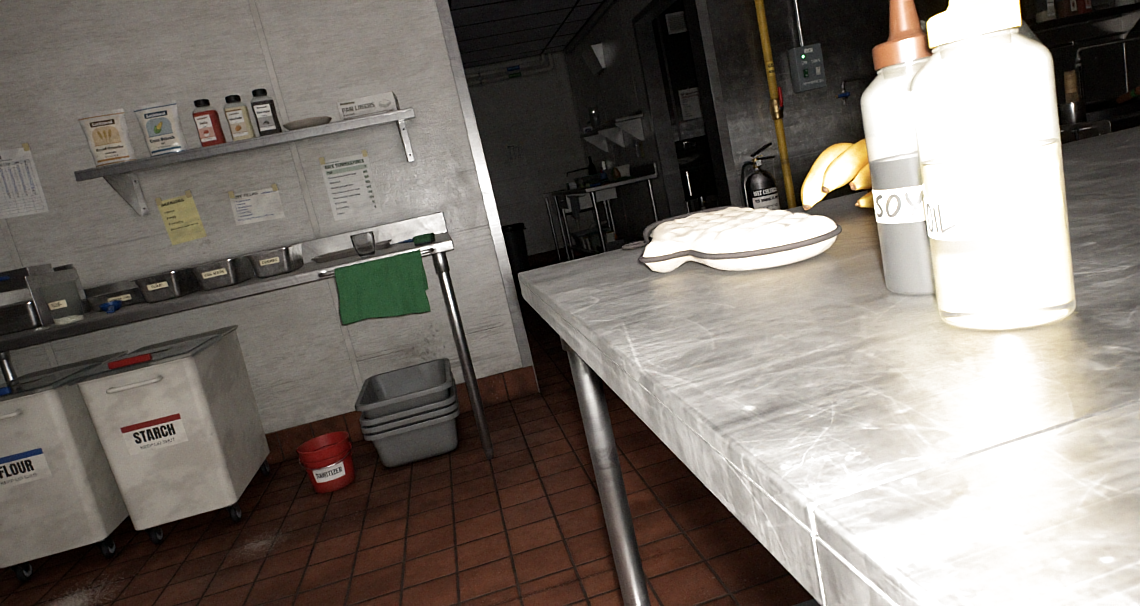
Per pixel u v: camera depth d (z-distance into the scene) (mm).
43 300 2610
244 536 2559
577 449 2701
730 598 1624
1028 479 220
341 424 3356
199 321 3174
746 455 280
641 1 5729
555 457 2670
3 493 2456
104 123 2829
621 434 2757
